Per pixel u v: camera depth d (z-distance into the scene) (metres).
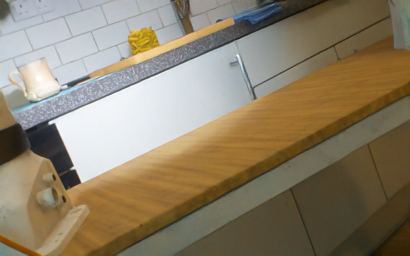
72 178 1.215
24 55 1.833
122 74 1.341
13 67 1.808
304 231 1.691
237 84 1.586
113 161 1.326
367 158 1.910
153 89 1.414
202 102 1.504
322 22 1.837
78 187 0.936
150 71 1.389
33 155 0.722
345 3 1.920
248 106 1.069
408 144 2.065
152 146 1.395
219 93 1.543
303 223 1.698
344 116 0.724
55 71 1.893
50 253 0.604
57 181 0.740
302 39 1.770
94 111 1.309
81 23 1.969
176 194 0.665
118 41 2.052
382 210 2.039
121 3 2.075
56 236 0.651
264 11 1.637
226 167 0.698
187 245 0.630
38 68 1.350
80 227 0.686
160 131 1.414
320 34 1.825
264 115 0.925
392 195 1.975
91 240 0.617
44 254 0.601
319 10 1.833
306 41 1.780
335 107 0.787
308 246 1.696
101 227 0.651
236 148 0.775
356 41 1.936
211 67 1.535
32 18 1.862
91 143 1.296
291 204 1.669
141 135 1.379
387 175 1.969
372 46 1.207
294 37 1.748
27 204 0.629
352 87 0.874
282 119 0.843
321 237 1.734
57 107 1.233
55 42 1.903
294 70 1.734
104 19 2.026
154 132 1.403
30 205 0.636
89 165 1.288
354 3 1.951
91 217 0.713
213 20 2.336
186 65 1.484
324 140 0.716
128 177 0.861
